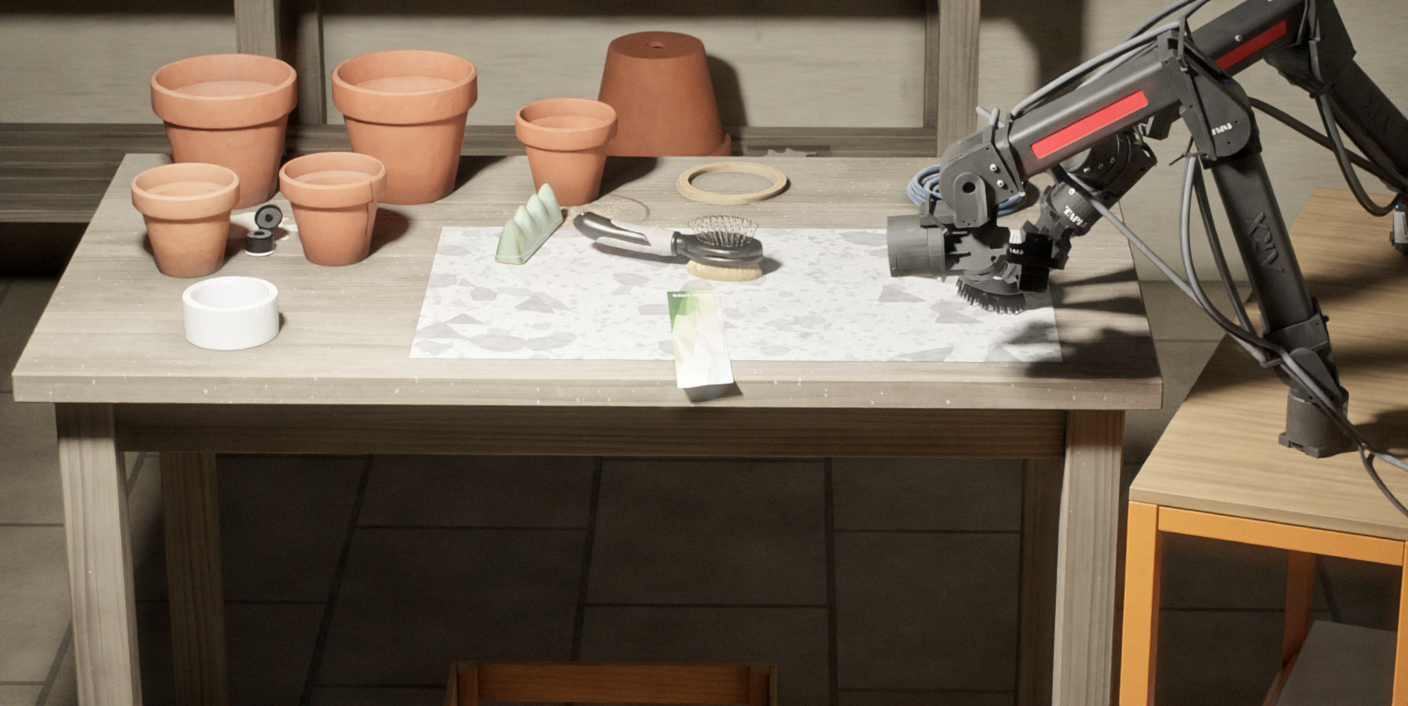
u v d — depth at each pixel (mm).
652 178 4326
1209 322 6034
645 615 5025
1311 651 4371
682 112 5736
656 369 3774
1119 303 3945
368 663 4892
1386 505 3527
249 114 4157
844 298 3958
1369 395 3781
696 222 4019
